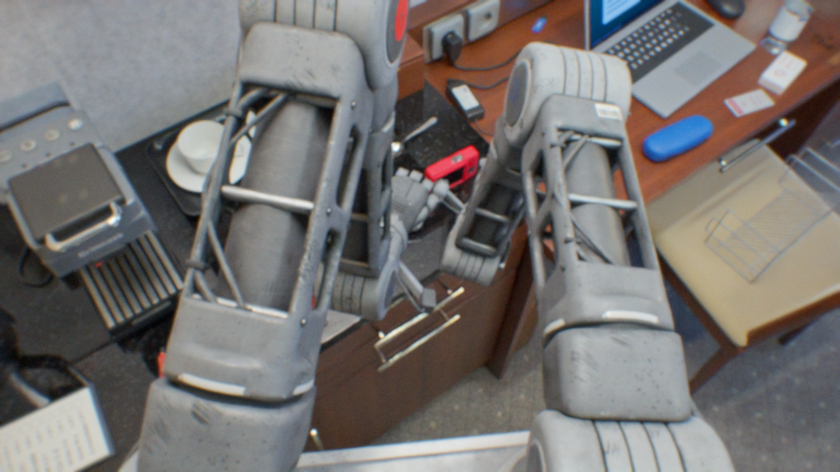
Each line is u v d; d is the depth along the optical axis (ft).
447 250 2.843
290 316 1.238
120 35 3.327
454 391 5.997
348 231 1.991
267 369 1.217
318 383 3.725
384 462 1.932
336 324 3.269
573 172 1.770
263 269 1.284
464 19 4.591
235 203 1.401
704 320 4.989
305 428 1.391
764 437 5.815
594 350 1.421
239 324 1.236
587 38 4.614
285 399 1.278
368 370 4.082
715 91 4.636
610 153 1.886
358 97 1.339
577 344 1.431
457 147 3.874
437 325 4.259
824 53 4.853
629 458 1.298
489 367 6.086
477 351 5.369
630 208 1.718
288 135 1.314
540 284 1.708
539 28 4.911
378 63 1.354
